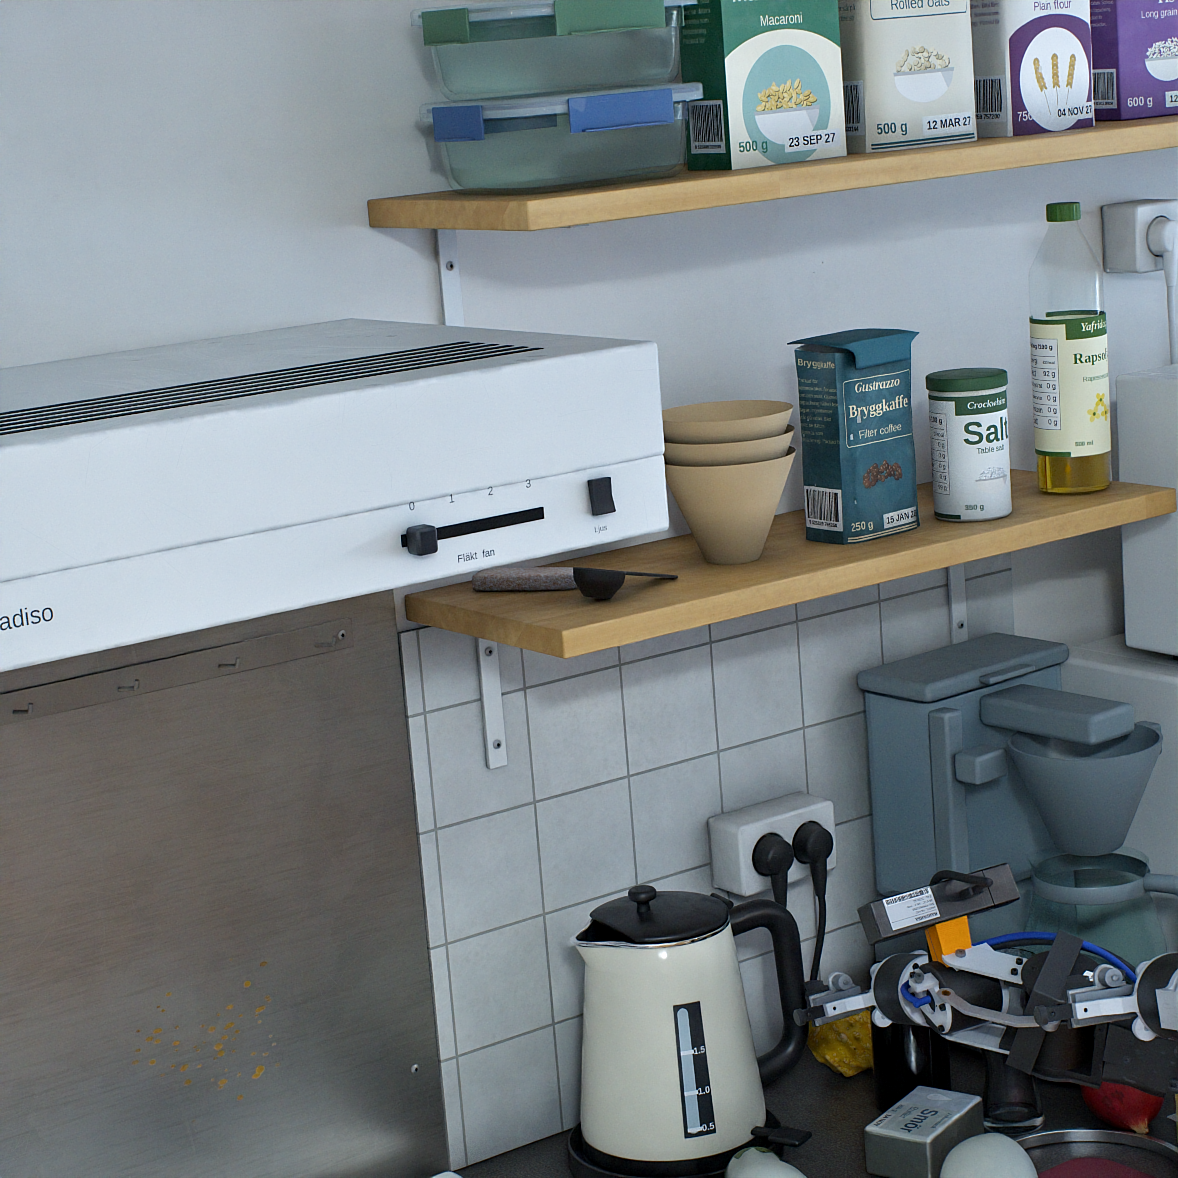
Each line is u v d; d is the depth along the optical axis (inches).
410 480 66.89
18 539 60.93
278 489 64.72
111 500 62.17
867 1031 93.98
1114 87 94.98
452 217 79.67
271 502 64.65
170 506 63.08
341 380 67.66
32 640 61.46
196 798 82.34
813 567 85.19
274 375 69.79
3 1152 79.97
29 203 77.09
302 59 81.69
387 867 86.76
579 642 79.36
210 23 79.74
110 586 62.45
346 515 66.01
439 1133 89.25
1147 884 93.34
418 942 87.83
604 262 89.21
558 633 79.11
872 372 88.14
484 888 88.98
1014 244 100.11
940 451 90.53
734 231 92.26
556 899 90.79
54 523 61.40
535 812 89.83
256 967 84.33
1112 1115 87.87
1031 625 103.07
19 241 77.05
